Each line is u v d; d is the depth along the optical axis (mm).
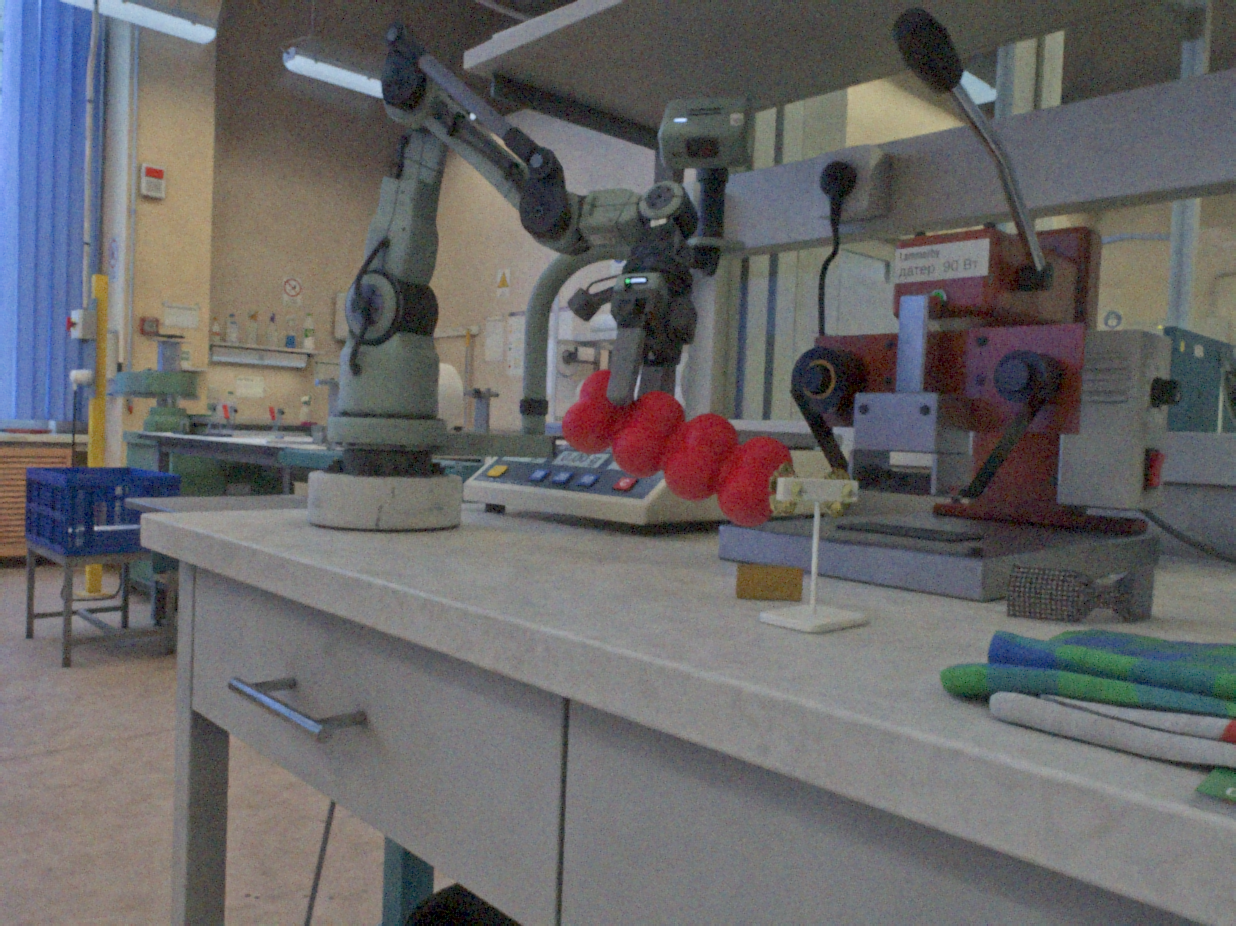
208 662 874
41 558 5851
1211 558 915
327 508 857
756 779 416
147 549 3631
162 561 1367
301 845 2104
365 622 606
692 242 1011
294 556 684
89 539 3498
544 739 522
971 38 1003
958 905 349
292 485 4870
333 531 841
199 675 890
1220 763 295
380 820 649
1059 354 690
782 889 406
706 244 1002
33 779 2415
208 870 928
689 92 1196
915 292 777
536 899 526
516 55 1099
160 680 3345
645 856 465
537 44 1064
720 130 947
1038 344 701
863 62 1079
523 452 978
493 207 6409
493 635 507
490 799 558
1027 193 963
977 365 735
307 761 729
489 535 858
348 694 683
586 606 536
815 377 789
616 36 1034
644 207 762
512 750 543
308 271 6941
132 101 5522
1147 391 788
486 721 561
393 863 1487
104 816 2213
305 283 6930
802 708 363
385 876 1504
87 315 4684
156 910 1806
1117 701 329
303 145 6866
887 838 370
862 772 344
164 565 1369
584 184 5741
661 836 458
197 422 4765
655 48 1062
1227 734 302
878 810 373
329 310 7070
